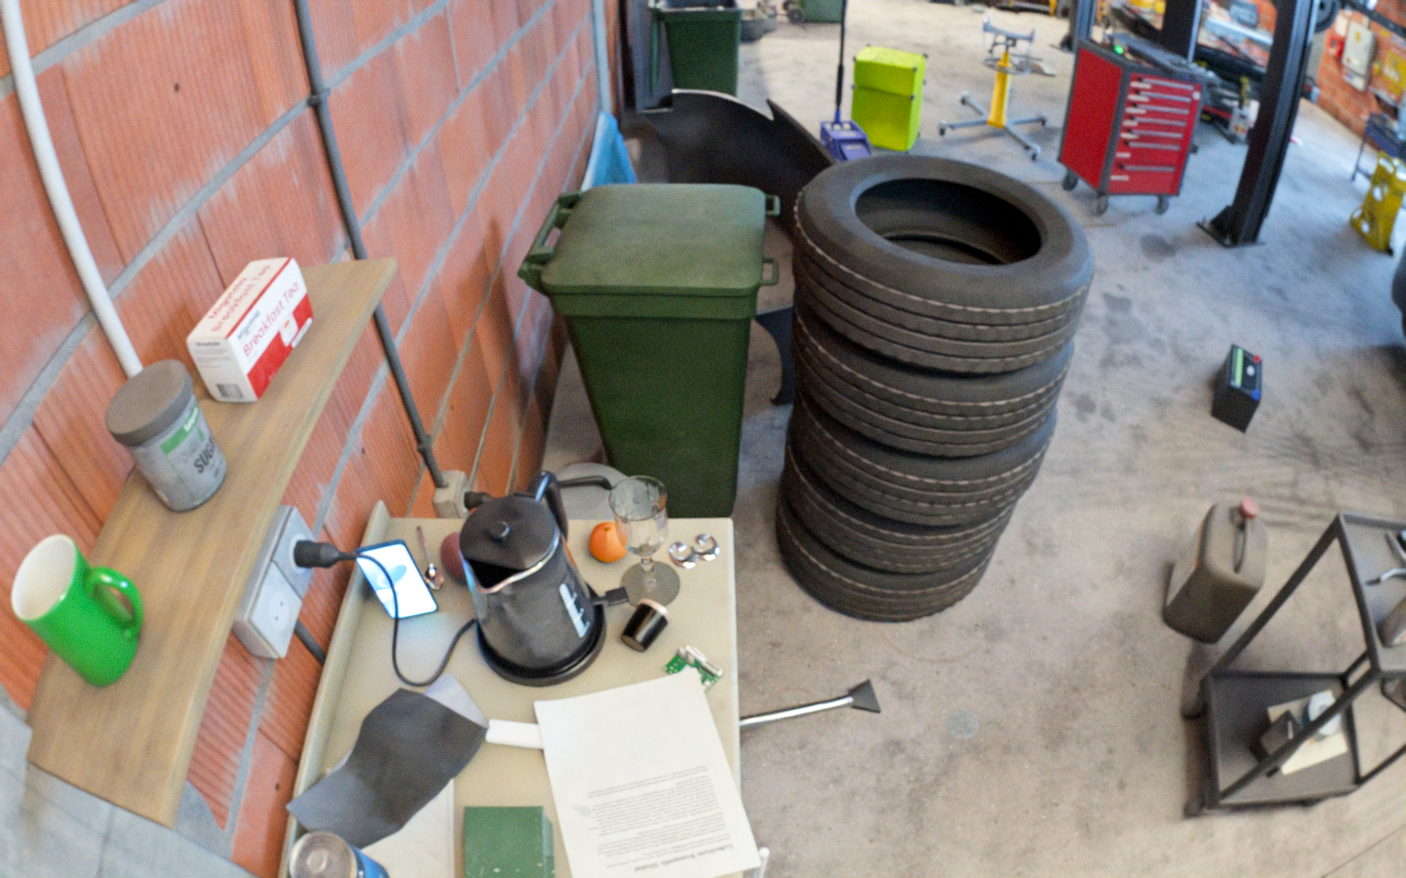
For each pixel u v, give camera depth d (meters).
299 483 0.914
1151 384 2.670
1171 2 3.761
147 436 0.452
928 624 1.959
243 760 0.689
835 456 1.646
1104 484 2.297
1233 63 4.384
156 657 0.417
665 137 3.630
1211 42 4.688
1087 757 1.615
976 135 4.534
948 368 1.346
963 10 7.931
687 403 1.843
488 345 1.843
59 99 0.393
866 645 1.923
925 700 1.790
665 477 2.061
